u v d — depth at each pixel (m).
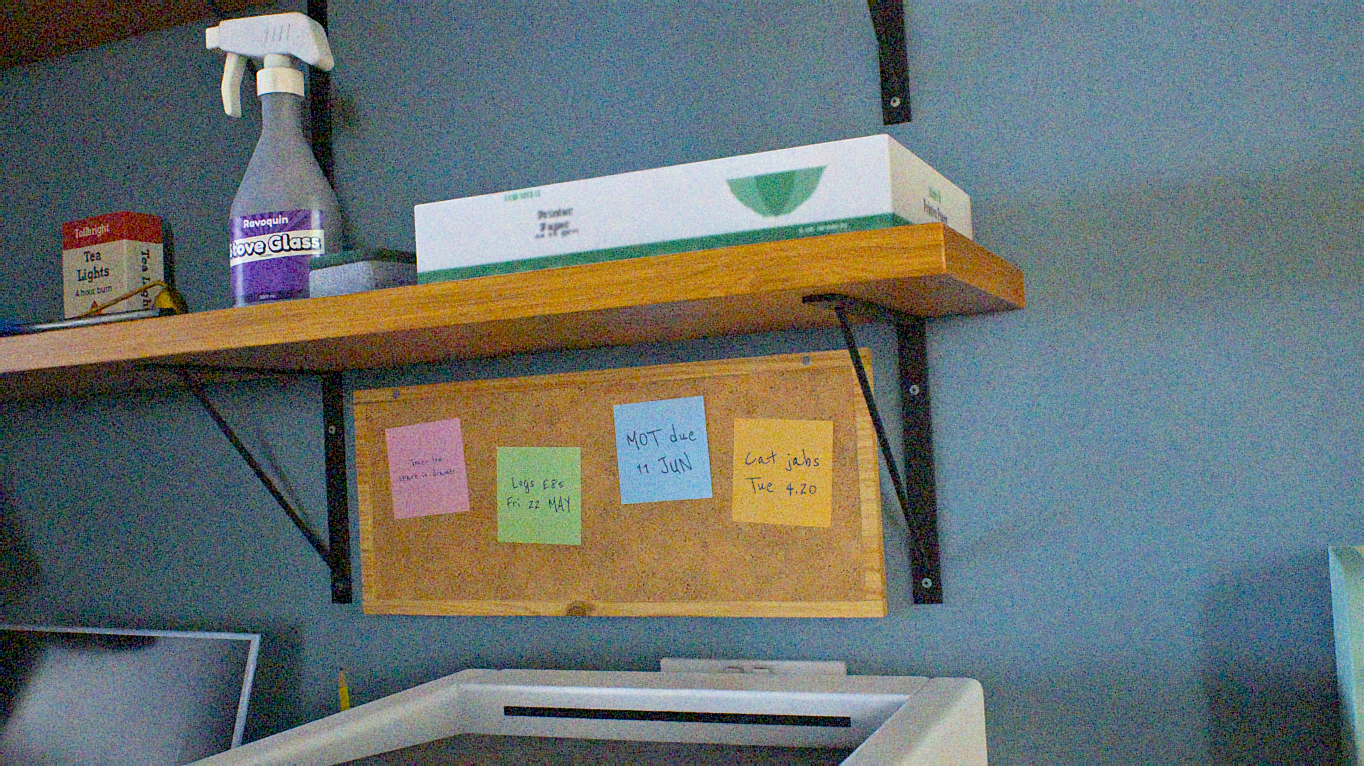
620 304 0.721
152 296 1.135
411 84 1.086
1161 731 0.833
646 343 0.991
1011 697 0.873
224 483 1.163
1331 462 0.795
